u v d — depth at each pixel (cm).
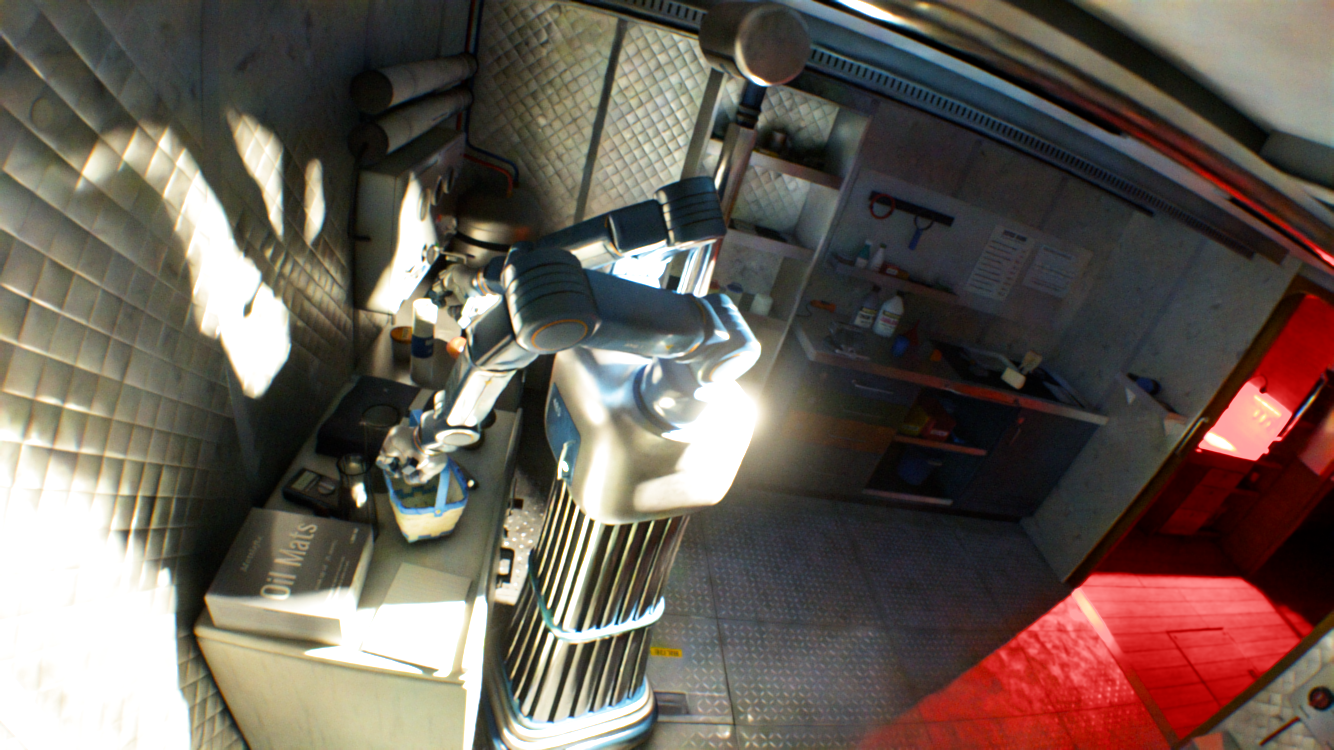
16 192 42.4
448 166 181.9
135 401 68.3
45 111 43.1
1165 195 172.4
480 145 251.3
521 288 62.4
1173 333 259.2
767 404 294.3
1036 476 311.6
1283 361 324.1
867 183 273.8
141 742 72.2
